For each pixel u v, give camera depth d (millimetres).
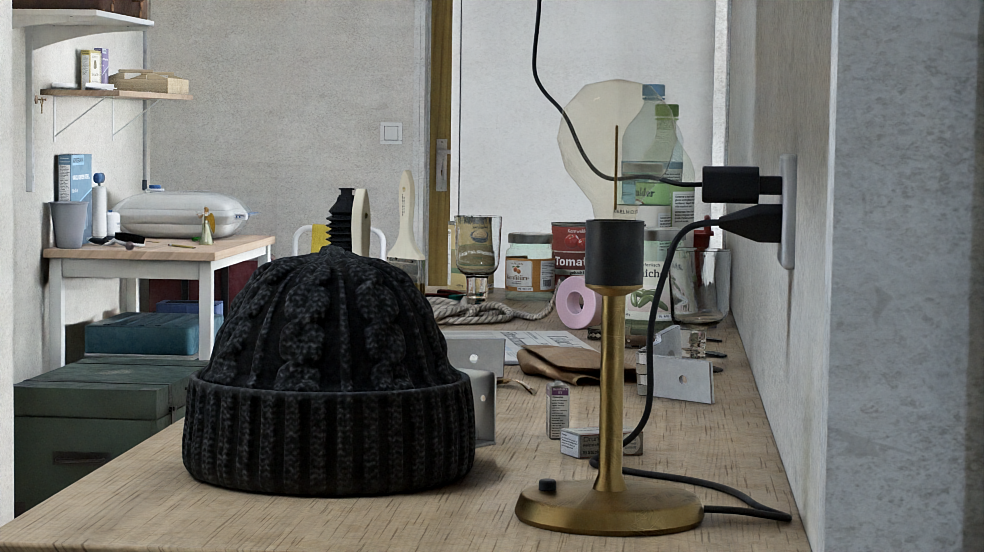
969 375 1103
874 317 1105
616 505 1320
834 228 1104
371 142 7805
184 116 7861
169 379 5967
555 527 1316
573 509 1313
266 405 1425
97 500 1402
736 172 1542
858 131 1099
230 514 1360
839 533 1116
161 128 7873
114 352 6636
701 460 1607
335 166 7825
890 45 1094
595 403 1927
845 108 1098
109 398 5729
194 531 1302
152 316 6981
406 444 1439
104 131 7241
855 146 1099
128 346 6630
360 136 7807
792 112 1588
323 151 7824
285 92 7820
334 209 2327
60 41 6335
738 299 2690
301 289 1455
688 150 4294
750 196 1542
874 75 1096
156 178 7890
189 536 1286
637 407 1904
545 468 1559
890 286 1103
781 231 1544
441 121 7876
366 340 1447
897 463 1110
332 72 7798
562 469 1556
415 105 7774
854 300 1106
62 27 6331
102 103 7207
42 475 5767
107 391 5728
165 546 1255
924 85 1094
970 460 1107
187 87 7424
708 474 1543
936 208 1098
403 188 2876
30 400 5754
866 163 1100
